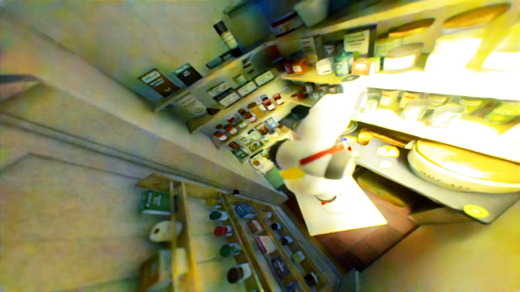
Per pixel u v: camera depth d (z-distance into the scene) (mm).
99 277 274
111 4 680
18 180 314
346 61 631
